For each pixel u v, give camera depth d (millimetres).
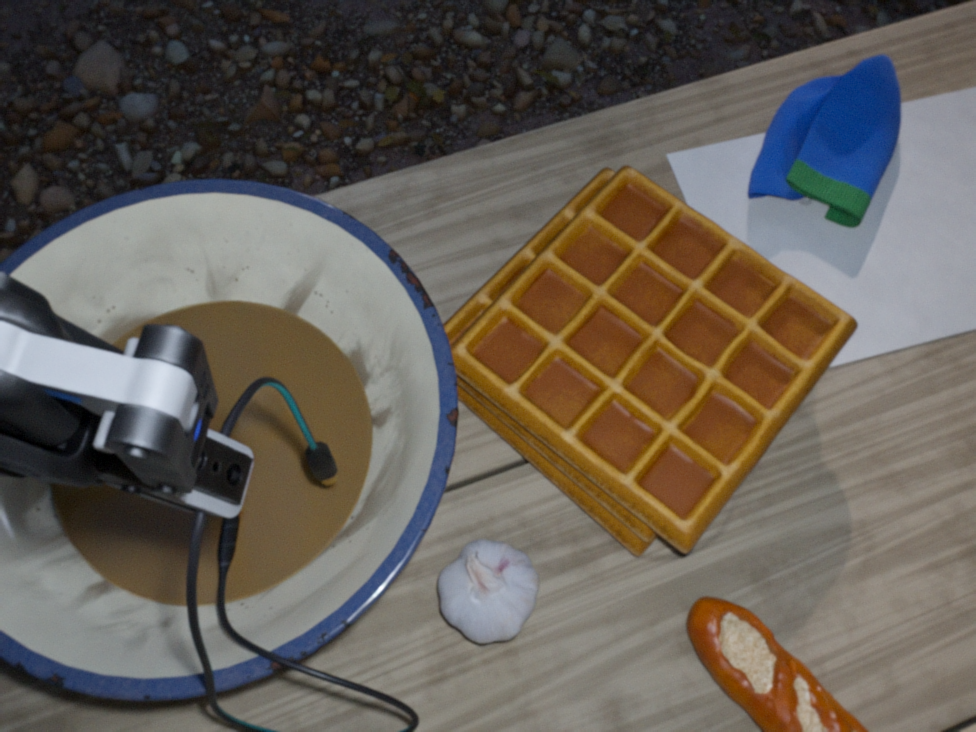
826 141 567
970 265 548
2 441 185
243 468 258
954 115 594
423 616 462
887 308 536
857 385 516
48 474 197
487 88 1708
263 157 1633
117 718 440
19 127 1648
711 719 444
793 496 490
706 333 482
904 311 535
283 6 1766
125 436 165
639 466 445
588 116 590
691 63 1721
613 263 498
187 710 442
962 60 614
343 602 386
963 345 527
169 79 1706
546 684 449
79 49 1710
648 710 445
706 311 487
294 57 1726
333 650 454
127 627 410
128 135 1654
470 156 576
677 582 470
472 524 481
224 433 271
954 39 622
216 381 477
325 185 1602
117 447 172
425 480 409
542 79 1717
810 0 1801
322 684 448
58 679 366
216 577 436
